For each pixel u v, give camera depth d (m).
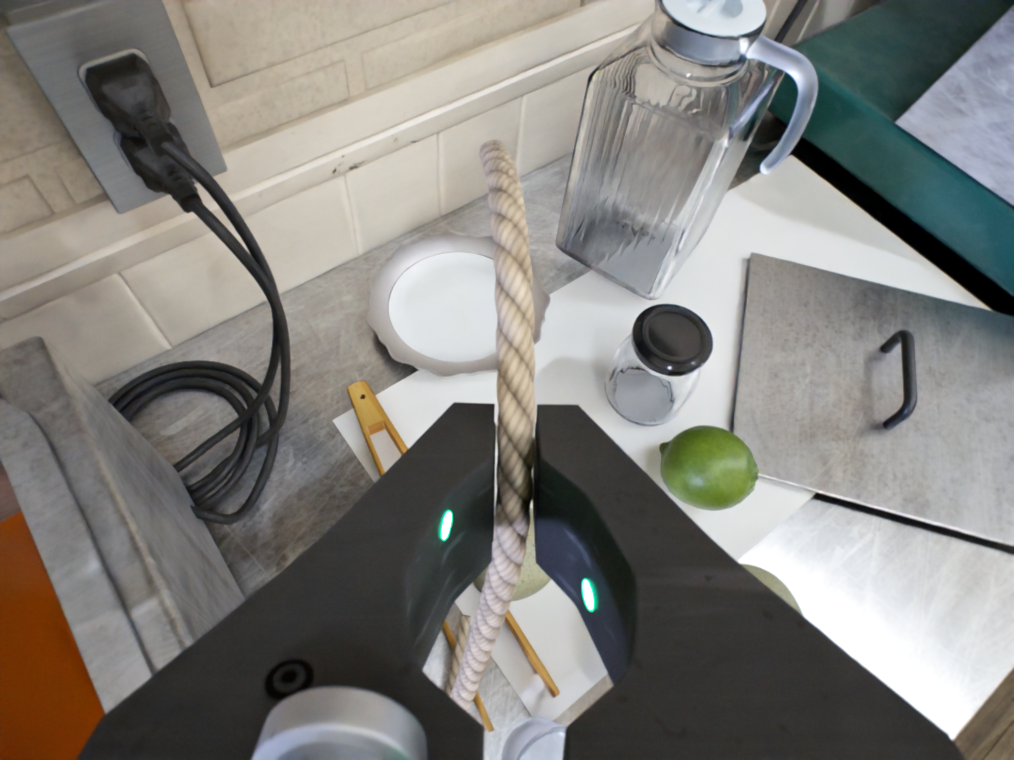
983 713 1.297
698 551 0.096
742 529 0.503
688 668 0.078
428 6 0.467
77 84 0.322
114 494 0.289
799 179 0.703
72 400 0.312
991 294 0.642
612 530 0.100
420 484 0.110
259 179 0.482
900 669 0.462
